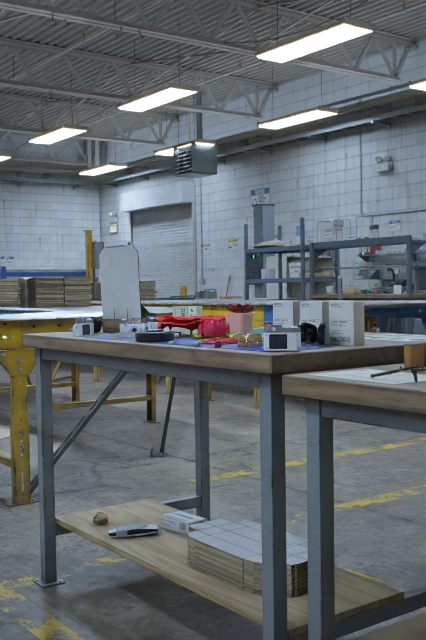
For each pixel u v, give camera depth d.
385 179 13.962
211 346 2.018
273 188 16.292
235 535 2.304
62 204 21.316
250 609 1.982
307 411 1.713
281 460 1.827
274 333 1.836
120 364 2.339
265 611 1.847
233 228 17.367
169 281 19.299
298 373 1.858
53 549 2.801
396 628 1.855
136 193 19.794
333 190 14.963
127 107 12.949
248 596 2.067
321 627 1.703
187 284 18.706
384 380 1.587
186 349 2.008
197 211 18.390
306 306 2.086
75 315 4.300
